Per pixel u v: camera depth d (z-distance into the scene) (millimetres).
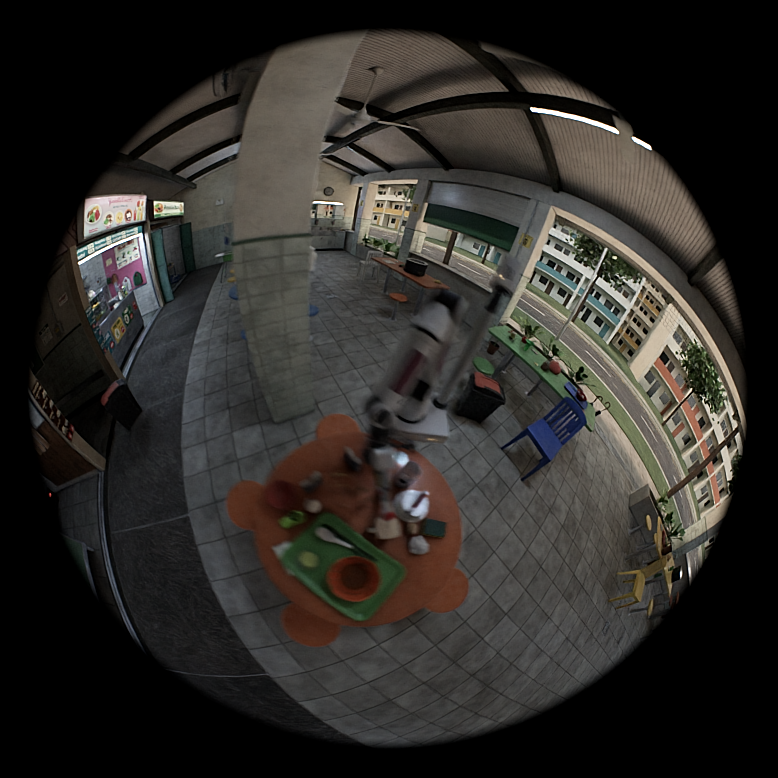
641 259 850
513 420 2366
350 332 2911
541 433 1690
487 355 3351
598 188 733
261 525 588
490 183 2181
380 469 523
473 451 1932
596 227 1233
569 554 1131
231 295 1737
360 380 2290
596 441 2473
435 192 3241
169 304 2701
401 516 741
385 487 548
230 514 762
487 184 2236
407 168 3408
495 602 887
